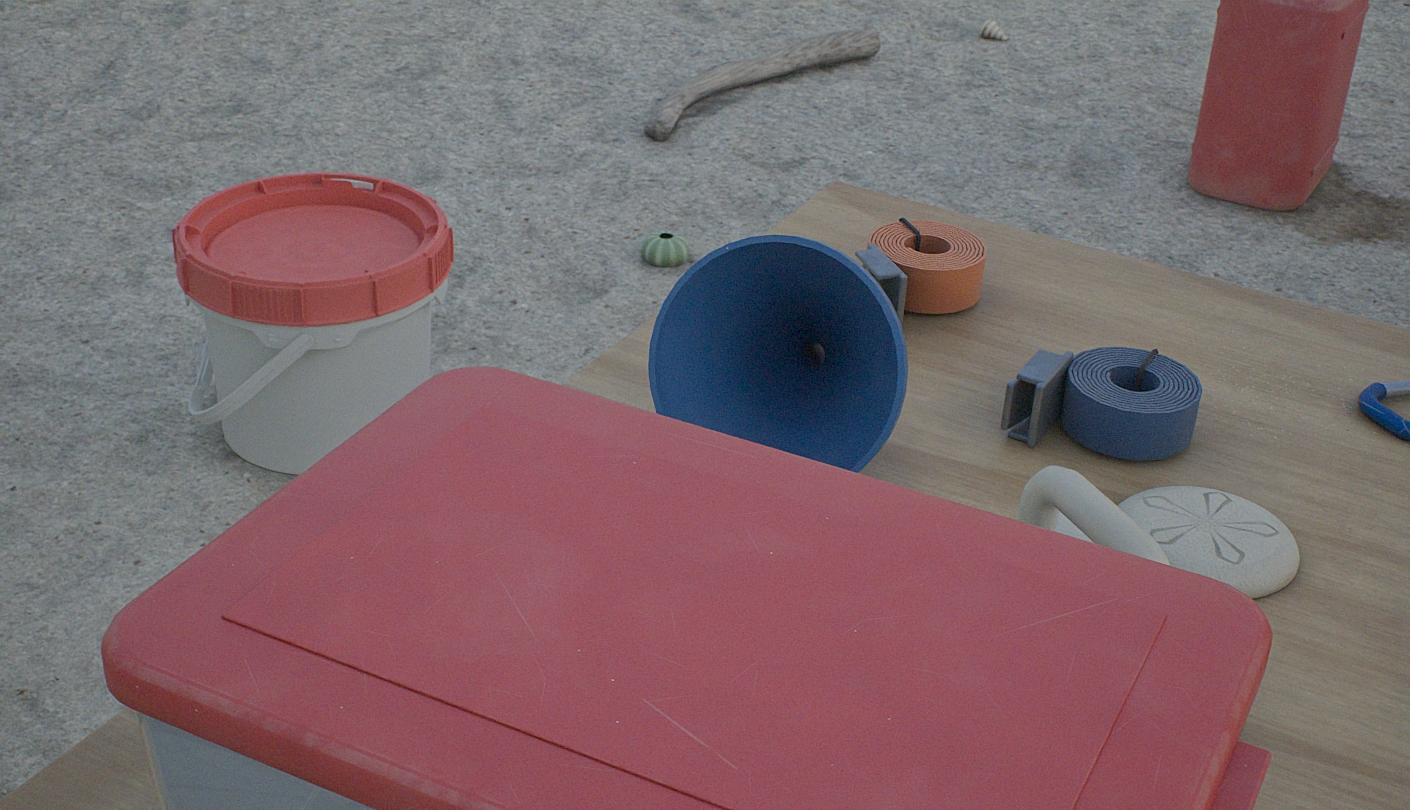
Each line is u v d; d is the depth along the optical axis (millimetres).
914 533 583
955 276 963
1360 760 684
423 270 2143
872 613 544
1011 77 3525
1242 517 798
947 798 476
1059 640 536
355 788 488
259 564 554
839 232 1064
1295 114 2930
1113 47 3699
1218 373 937
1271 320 991
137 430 2300
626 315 2619
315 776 493
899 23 3772
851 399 836
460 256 2760
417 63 3457
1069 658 529
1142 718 509
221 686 505
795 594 550
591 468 606
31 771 1763
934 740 496
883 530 582
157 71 3366
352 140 3126
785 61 3451
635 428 631
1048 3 3926
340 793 492
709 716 501
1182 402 851
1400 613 765
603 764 484
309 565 553
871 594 552
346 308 2088
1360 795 667
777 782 479
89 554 2070
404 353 2201
